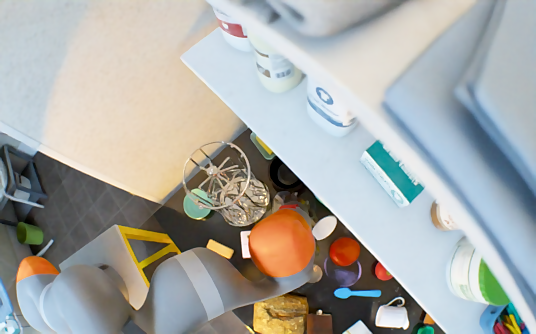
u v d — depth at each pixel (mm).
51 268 598
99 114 541
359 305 856
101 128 574
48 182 2156
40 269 559
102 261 976
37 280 514
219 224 985
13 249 1757
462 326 357
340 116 398
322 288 889
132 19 433
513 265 112
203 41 562
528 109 90
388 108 150
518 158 92
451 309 371
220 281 472
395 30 168
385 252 418
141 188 881
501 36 103
